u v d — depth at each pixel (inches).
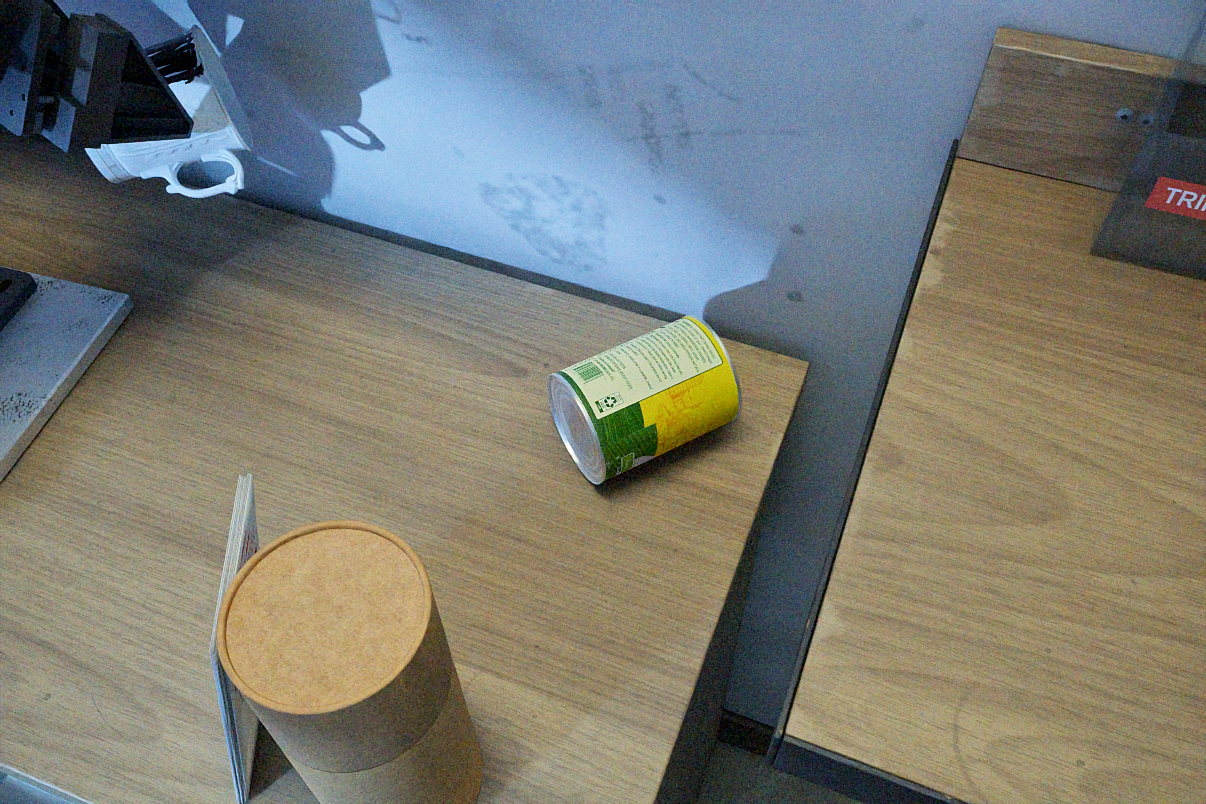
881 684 15.49
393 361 29.49
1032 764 14.79
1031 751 14.89
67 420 28.35
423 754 18.16
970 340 19.47
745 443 27.69
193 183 34.92
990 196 21.81
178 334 30.16
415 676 16.25
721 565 25.52
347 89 28.89
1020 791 14.57
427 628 16.15
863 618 16.12
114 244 32.38
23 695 23.75
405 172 30.57
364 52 27.62
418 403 28.59
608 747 22.88
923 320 19.77
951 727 15.10
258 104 30.74
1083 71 20.14
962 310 19.92
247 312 30.65
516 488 26.91
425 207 31.41
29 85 22.42
